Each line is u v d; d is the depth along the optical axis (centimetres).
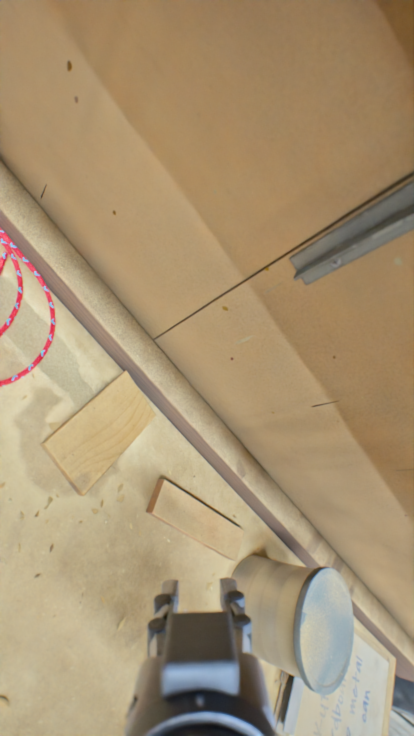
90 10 19.6
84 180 28.5
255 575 38.3
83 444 31.1
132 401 35.6
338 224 20.8
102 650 29.0
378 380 26.8
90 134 25.3
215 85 19.2
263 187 21.7
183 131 21.8
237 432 42.4
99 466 31.5
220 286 28.7
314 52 16.1
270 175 21.0
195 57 18.7
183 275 30.0
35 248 31.8
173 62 19.4
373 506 38.4
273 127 19.2
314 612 32.1
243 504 44.6
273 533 46.9
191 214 25.6
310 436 35.7
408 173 17.4
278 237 23.4
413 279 20.7
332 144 18.3
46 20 21.2
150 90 21.1
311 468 39.5
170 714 11.1
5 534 26.7
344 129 17.5
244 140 20.4
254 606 35.4
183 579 36.1
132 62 20.5
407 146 16.6
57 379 32.7
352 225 20.2
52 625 27.0
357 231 20.3
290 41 16.2
